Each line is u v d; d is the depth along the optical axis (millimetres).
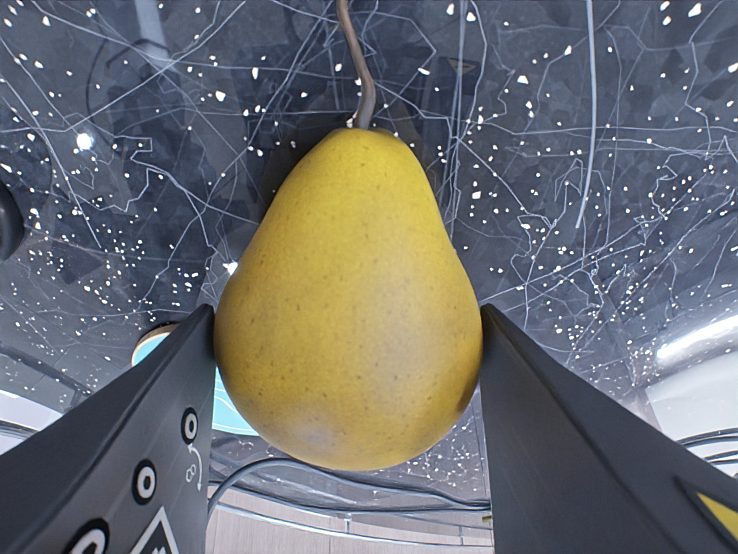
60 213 101
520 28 70
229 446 230
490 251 117
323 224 67
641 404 216
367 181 67
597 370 174
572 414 55
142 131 86
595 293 132
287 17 70
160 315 137
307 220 68
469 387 76
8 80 73
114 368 166
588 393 59
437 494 321
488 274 124
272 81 80
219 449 236
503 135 90
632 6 65
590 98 81
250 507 1836
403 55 77
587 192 101
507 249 117
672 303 139
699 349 170
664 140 87
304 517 1607
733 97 78
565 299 134
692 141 86
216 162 94
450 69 79
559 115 85
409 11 69
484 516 446
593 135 88
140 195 100
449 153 94
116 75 74
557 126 87
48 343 154
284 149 93
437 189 102
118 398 55
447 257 75
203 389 83
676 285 131
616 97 80
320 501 334
